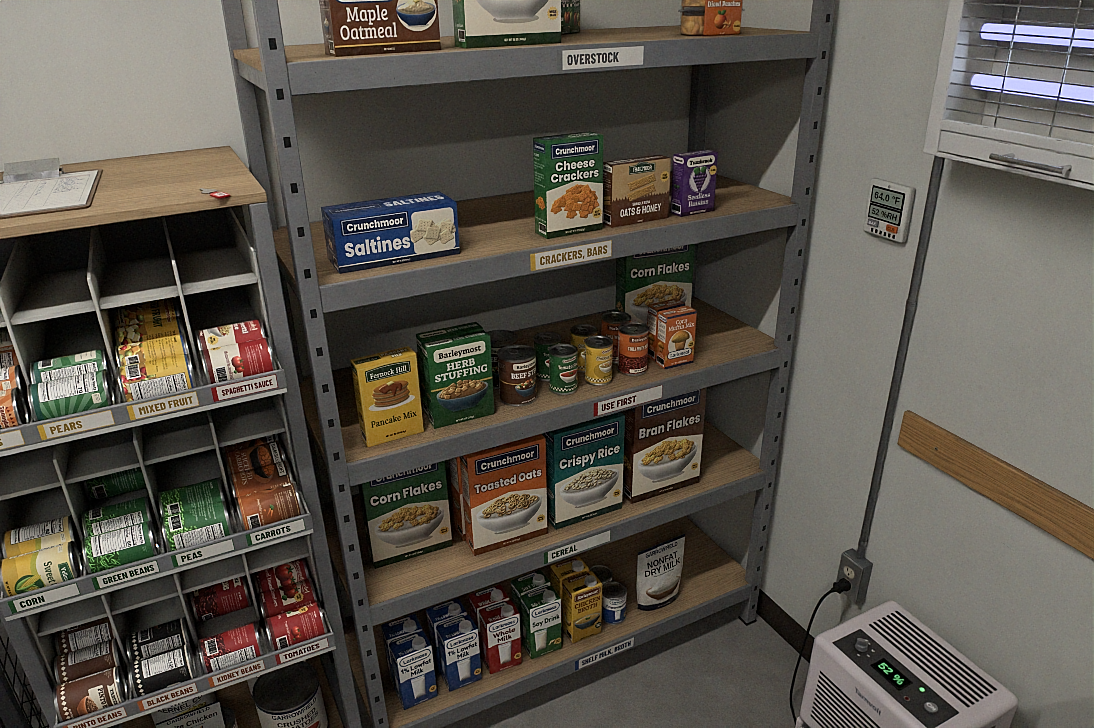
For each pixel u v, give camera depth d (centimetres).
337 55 132.2
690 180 174.6
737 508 246.5
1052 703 159.1
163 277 140.4
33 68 144.8
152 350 130.4
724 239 223.8
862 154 173.8
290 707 183.0
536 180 162.1
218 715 187.2
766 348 203.1
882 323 179.2
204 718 186.4
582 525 199.7
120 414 122.8
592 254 164.1
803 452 213.1
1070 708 155.5
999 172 145.9
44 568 128.1
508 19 143.2
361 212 145.8
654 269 201.3
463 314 208.1
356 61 128.2
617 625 223.7
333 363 196.6
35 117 148.0
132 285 136.3
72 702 139.8
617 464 198.8
